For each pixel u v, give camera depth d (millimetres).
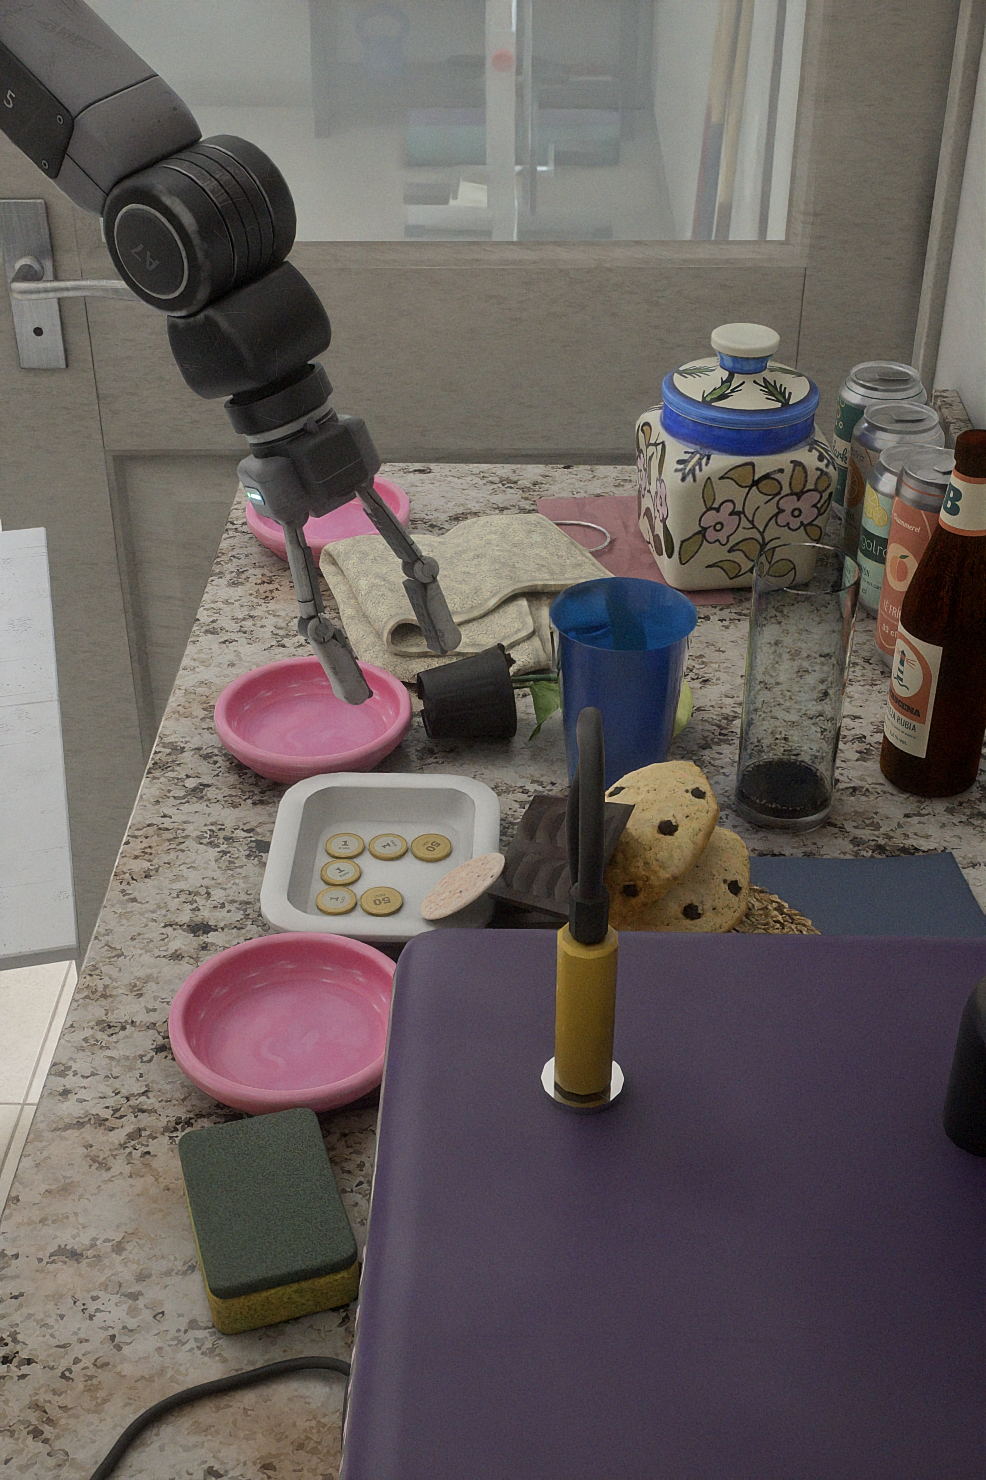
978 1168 374
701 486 1261
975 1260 354
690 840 903
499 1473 316
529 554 1313
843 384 1378
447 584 1268
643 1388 330
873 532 1256
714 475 1259
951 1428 323
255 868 1052
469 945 432
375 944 988
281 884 1000
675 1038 406
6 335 1582
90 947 995
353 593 1279
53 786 1178
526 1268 353
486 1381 331
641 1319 343
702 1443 320
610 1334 340
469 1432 322
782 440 1264
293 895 1005
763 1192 369
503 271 1553
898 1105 389
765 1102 390
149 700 1802
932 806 1103
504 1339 339
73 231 1531
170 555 1709
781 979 422
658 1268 353
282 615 1296
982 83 1389
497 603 1254
